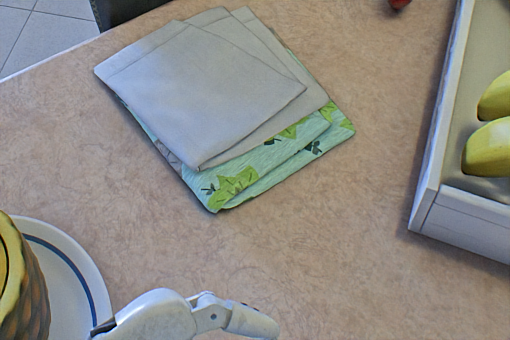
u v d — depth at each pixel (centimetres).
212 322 33.4
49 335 54.6
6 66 189.2
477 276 57.3
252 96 67.8
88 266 57.0
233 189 61.6
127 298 57.1
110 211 62.2
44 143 67.1
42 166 65.5
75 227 61.3
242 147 64.5
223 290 57.2
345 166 64.4
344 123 66.6
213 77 69.5
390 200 62.0
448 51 70.7
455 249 58.9
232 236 60.3
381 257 58.6
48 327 50.3
